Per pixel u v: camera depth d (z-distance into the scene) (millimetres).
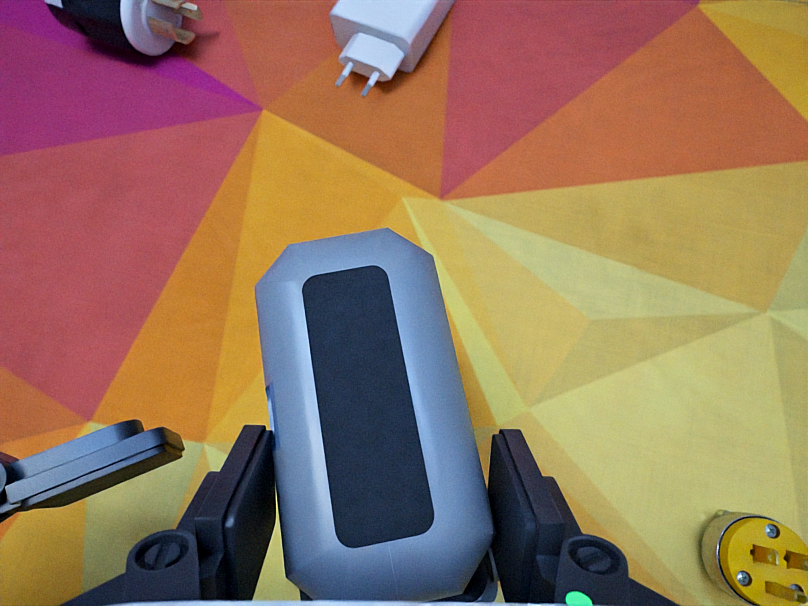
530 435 278
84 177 357
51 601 276
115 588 96
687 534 257
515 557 115
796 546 215
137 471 163
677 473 265
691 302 291
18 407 311
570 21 357
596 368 285
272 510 143
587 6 359
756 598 211
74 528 287
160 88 374
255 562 125
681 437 270
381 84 356
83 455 145
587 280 300
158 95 372
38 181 360
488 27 362
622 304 294
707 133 321
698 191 310
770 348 279
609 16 355
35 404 311
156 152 358
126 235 340
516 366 290
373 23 332
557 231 311
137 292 327
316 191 336
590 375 284
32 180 361
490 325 298
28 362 319
